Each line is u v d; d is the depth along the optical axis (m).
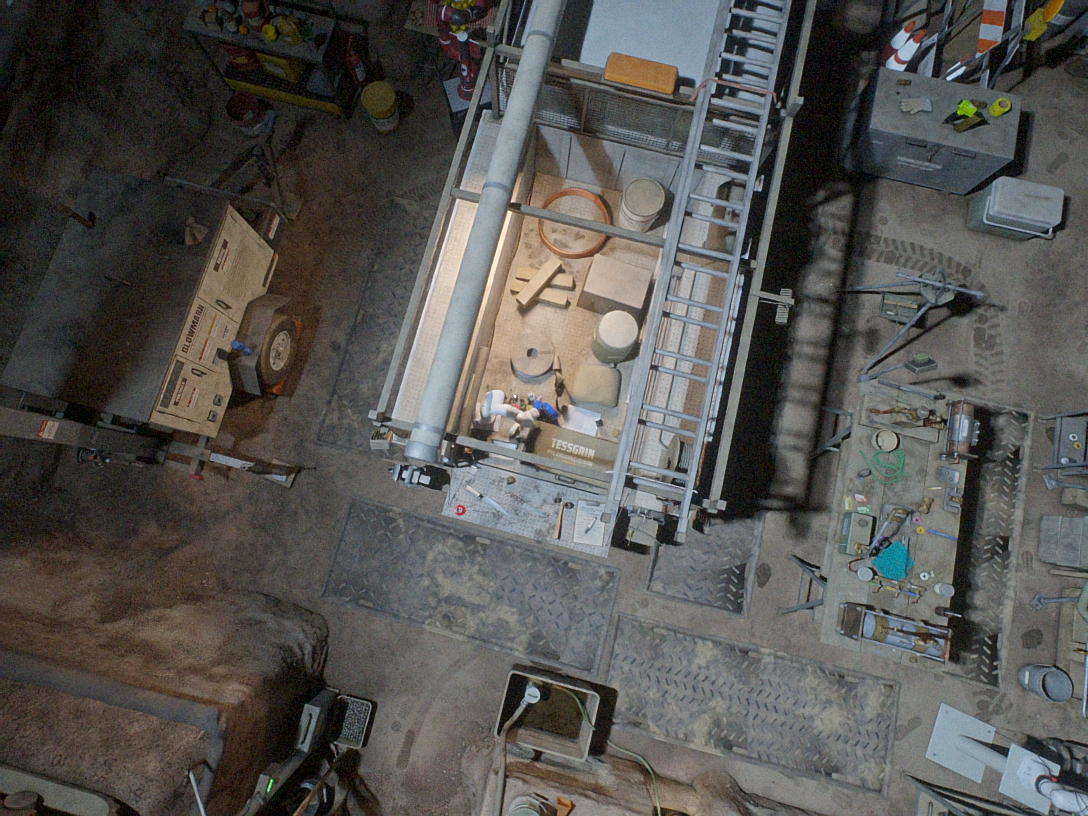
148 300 4.074
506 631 5.056
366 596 5.101
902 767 4.888
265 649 4.581
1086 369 5.487
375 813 4.810
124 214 4.184
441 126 5.890
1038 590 5.140
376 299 5.566
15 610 4.296
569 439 4.342
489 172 3.323
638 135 4.268
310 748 4.638
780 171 3.488
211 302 4.321
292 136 5.864
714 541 5.195
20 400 5.009
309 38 4.914
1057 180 5.817
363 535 5.190
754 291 3.347
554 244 4.768
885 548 4.353
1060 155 5.863
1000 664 5.028
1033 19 4.869
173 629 4.501
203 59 5.939
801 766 4.881
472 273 3.187
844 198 5.777
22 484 5.089
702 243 4.126
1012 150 5.130
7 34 4.515
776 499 5.266
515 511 4.398
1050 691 4.916
